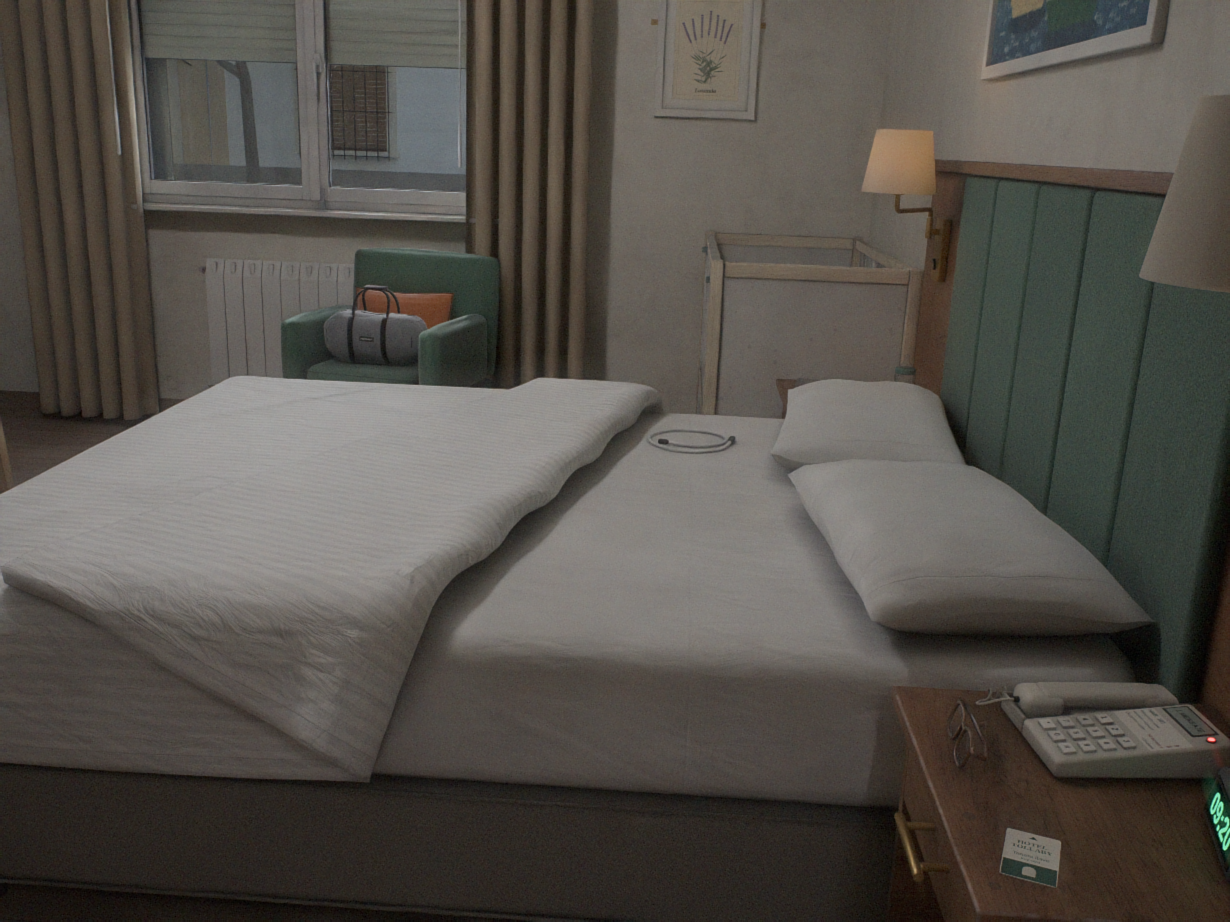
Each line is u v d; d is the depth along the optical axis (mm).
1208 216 928
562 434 2398
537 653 1593
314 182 4686
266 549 1697
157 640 1541
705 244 4585
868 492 1898
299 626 1539
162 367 4944
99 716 1605
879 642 1626
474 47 4386
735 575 1852
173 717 1601
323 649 1530
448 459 2207
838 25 4392
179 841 1703
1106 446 1807
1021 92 2589
